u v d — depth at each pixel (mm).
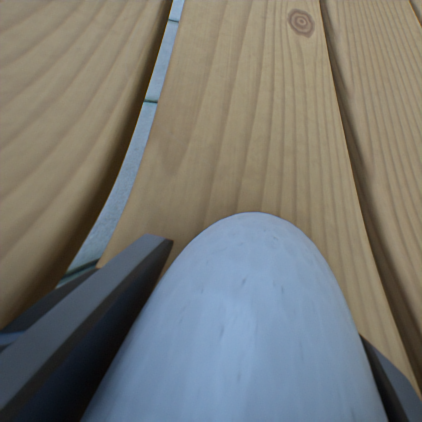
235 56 103
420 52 157
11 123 69
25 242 61
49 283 66
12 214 63
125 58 86
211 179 75
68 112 73
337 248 79
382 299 78
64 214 64
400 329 87
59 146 69
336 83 129
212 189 74
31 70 76
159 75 829
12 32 80
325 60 122
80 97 75
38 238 62
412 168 106
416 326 82
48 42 81
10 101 71
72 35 84
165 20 112
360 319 74
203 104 87
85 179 67
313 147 94
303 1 142
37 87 74
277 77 105
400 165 104
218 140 82
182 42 98
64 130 70
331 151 96
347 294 75
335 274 76
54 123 71
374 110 116
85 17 89
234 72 99
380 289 79
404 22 170
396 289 86
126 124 78
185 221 68
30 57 78
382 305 78
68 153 68
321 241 78
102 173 69
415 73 143
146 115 749
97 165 69
